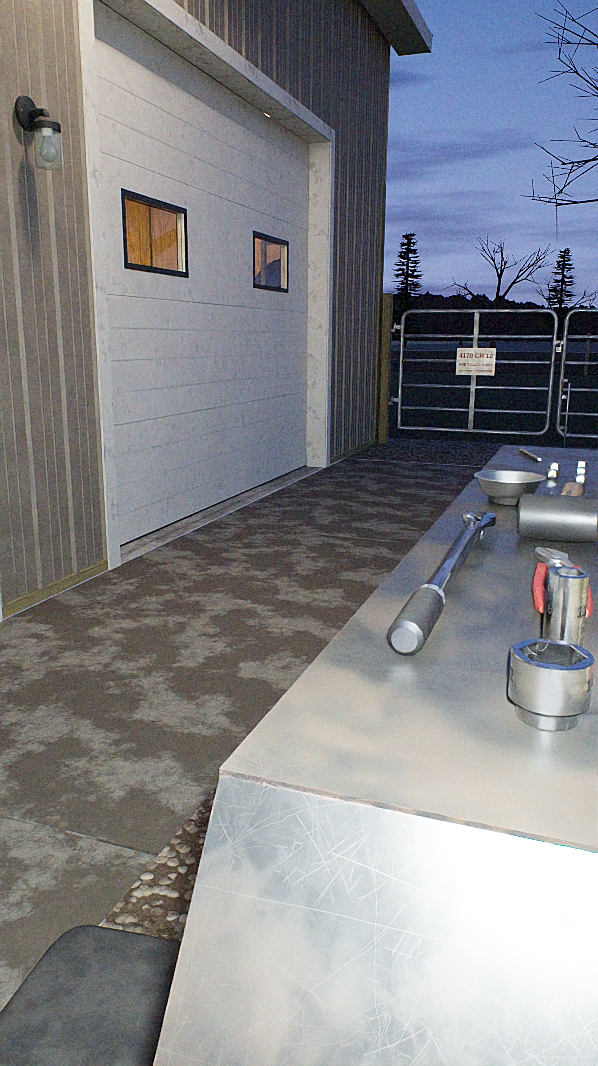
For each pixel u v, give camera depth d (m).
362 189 6.809
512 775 0.471
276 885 0.440
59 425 3.191
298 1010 0.414
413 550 0.969
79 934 1.361
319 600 3.194
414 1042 0.394
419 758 0.489
